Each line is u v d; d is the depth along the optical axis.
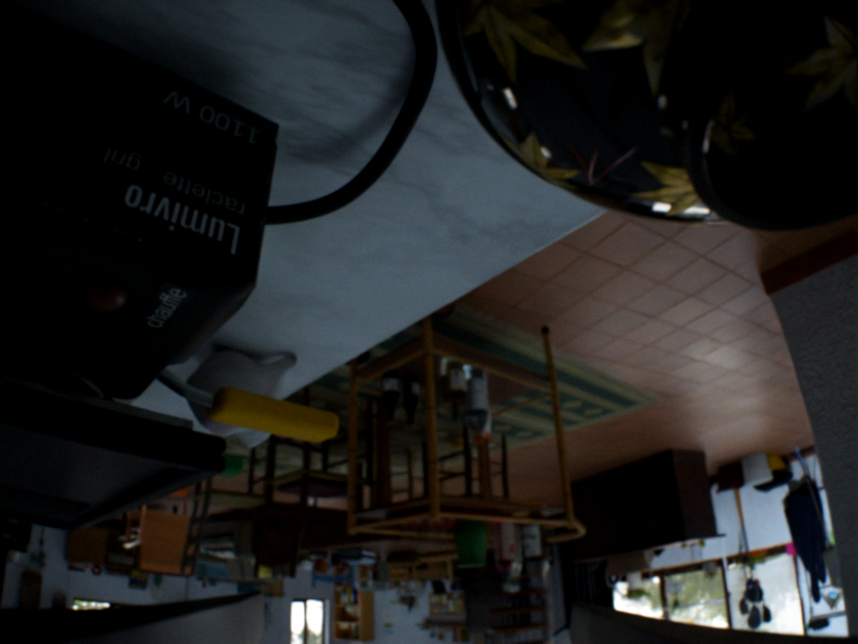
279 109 0.171
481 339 2.265
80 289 0.115
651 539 4.129
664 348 2.412
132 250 0.113
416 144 0.187
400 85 0.164
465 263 0.254
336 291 0.273
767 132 0.079
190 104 0.134
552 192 0.210
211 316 0.135
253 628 0.114
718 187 0.081
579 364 2.539
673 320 2.164
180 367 0.353
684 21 0.062
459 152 0.191
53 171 0.102
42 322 0.134
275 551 3.090
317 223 0.225
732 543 5.213
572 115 0.083
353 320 0.301
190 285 0.123
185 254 0.118
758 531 5.025
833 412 1.500
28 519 0.388
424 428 3.341
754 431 3.946
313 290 0.272
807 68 0.066
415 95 0.159
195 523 2.933
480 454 2.242
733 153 0.084
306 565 3.221
